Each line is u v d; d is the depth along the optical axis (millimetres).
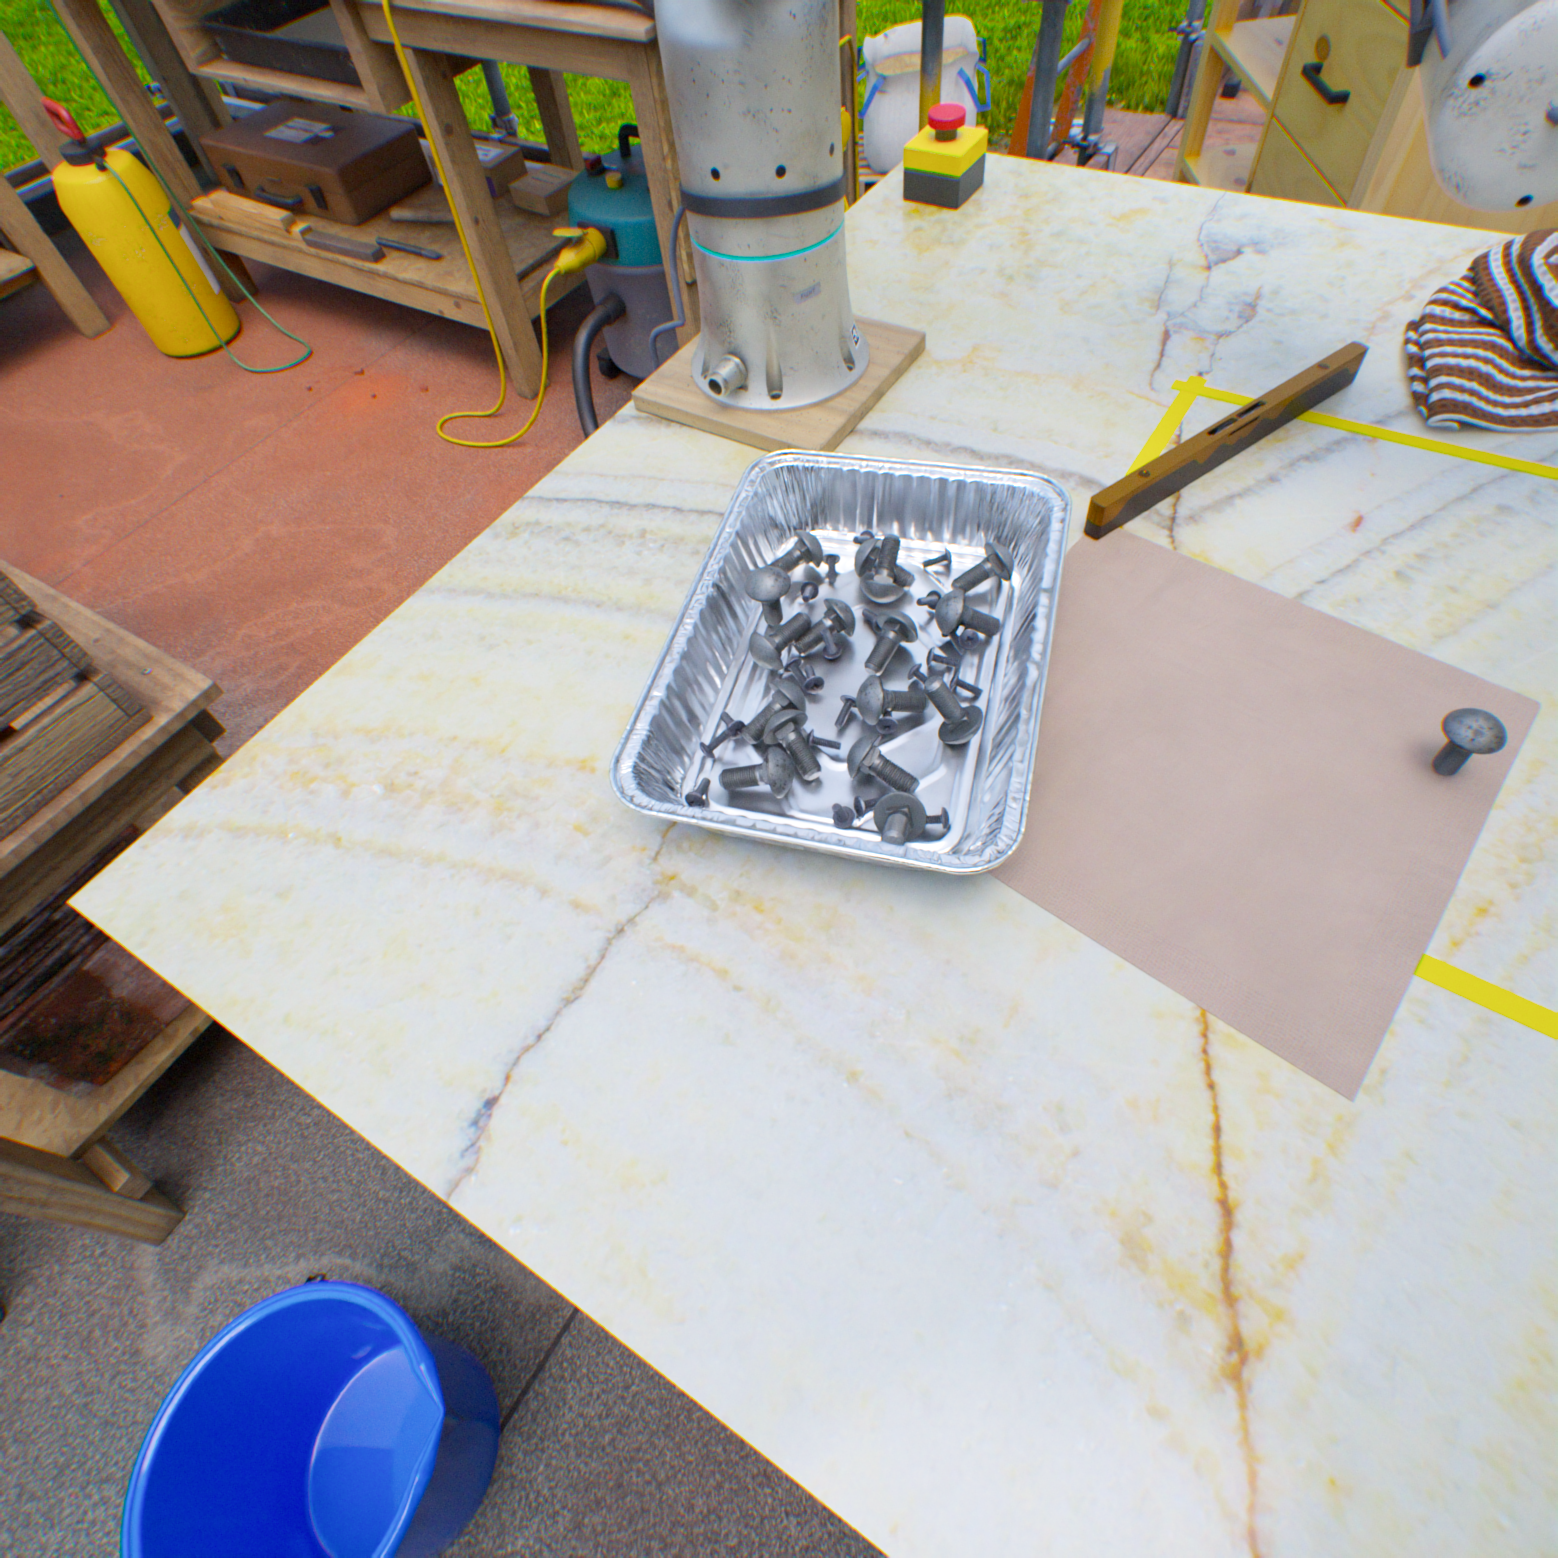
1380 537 669
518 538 745
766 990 507
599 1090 483
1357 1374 388
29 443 2335
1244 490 709
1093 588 661
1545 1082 448
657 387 823
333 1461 1046
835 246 720
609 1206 449
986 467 662
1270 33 1769
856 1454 386
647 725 555
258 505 2109
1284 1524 363
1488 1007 470
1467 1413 378
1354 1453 374
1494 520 669
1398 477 704
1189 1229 423
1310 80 1432
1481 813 533
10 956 1092
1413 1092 450
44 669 795
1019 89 9204
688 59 607
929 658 618
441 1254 1169
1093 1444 381
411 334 2503
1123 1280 414
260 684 1778
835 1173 450
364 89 1794
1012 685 576
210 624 1889
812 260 710
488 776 608
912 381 828
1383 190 1347
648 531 737
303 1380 1020
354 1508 1021
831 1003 500
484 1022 509
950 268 937
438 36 1641
